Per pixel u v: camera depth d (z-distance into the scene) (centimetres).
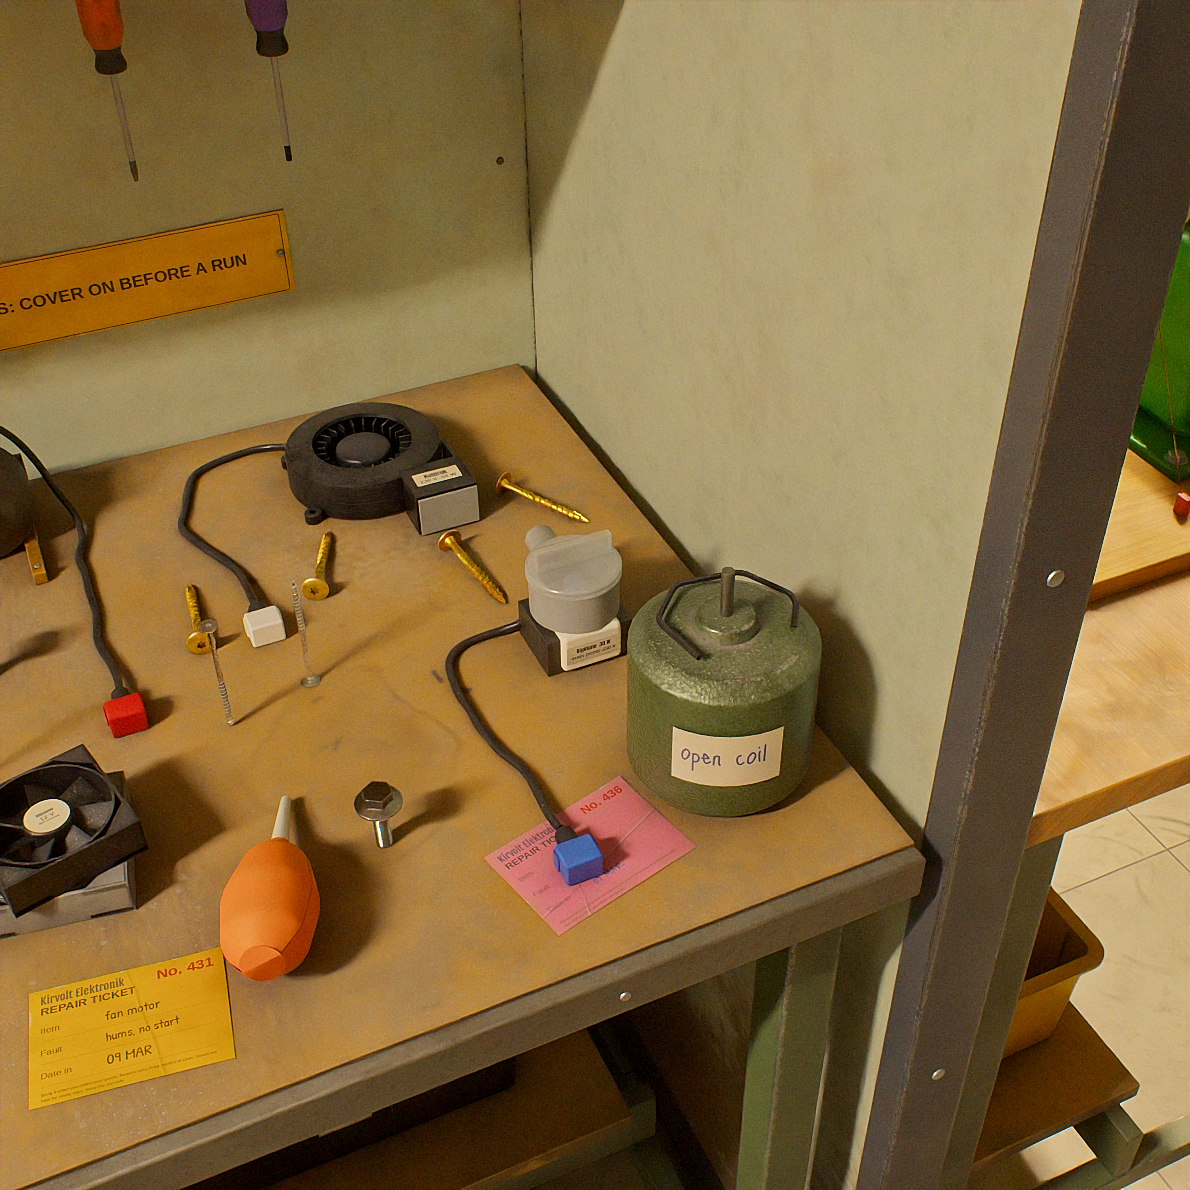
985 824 87.2
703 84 90.8
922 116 71.4
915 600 84.4
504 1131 139.5
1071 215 63.2
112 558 111.2
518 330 131.6
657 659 85.0
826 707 98.9
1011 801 86.9
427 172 119.2
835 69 77.1
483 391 129.3
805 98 80.6
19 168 105.7
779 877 86.3
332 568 109.9
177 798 91.9
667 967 82.2
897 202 75.3
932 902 92.0
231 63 107.7
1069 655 80.6
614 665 101.0
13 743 95.9
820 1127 121.5
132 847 84.5
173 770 93.8
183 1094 75.7
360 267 121.5
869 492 85.9
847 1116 115.4
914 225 74.5
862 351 82.3
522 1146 138.3
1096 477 72.5
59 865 81.7
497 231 125.0
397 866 87.4
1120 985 181.1
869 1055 108.2
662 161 99.1
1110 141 60.1
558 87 112.1
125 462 121.4
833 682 96.9
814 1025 99.5
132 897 84.5
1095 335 66.5
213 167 111.6
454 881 86.4
